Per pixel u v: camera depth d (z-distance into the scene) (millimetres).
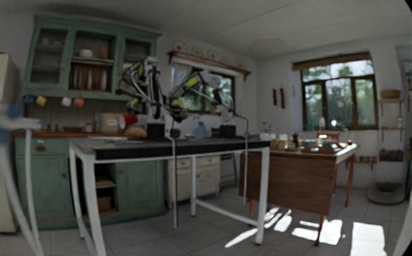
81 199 2004
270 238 1546
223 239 1599
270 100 3728
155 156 869
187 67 3044
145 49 2534
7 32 1394
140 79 1302
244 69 3691
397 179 1859
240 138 1248
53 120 1843
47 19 1503
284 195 1472
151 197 2080
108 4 1889
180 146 948
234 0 1950
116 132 1911
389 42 1903
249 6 2049
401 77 1955
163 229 1779
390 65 1955
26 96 1415
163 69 2730
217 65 3266
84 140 1181
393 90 1771
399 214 1307
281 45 3110
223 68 3427
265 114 3816
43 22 1487
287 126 3446
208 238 1623
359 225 1415
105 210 1838
